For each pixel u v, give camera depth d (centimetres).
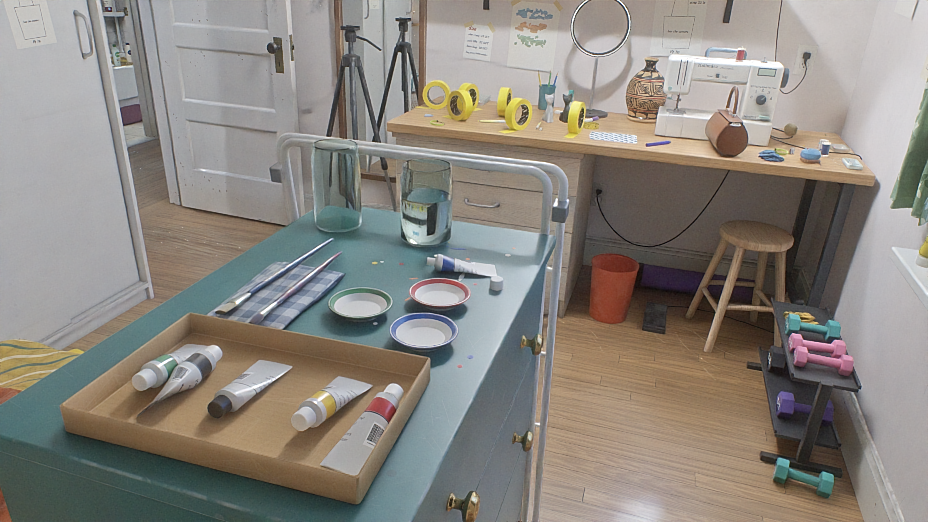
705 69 235.6
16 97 205.0
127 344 74.9
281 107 321.0
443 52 300.6
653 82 259.1
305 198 353.9
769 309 242.1
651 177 293.4
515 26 286.1
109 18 660.1
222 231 340.8
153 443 58.0
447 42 298.2
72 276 236.1
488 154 248.6
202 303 84.4
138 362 68.8
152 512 59.3
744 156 223.0
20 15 201.9
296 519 52.4
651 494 179.5
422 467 58.3
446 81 305.5
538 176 105.8
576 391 222.2
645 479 184.8
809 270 277.4
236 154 343.4
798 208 273.7
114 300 252.5
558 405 214.7
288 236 105.8
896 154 198.5
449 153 111.4
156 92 350.3
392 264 97.4
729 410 215.5
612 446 197.1
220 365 71.2
